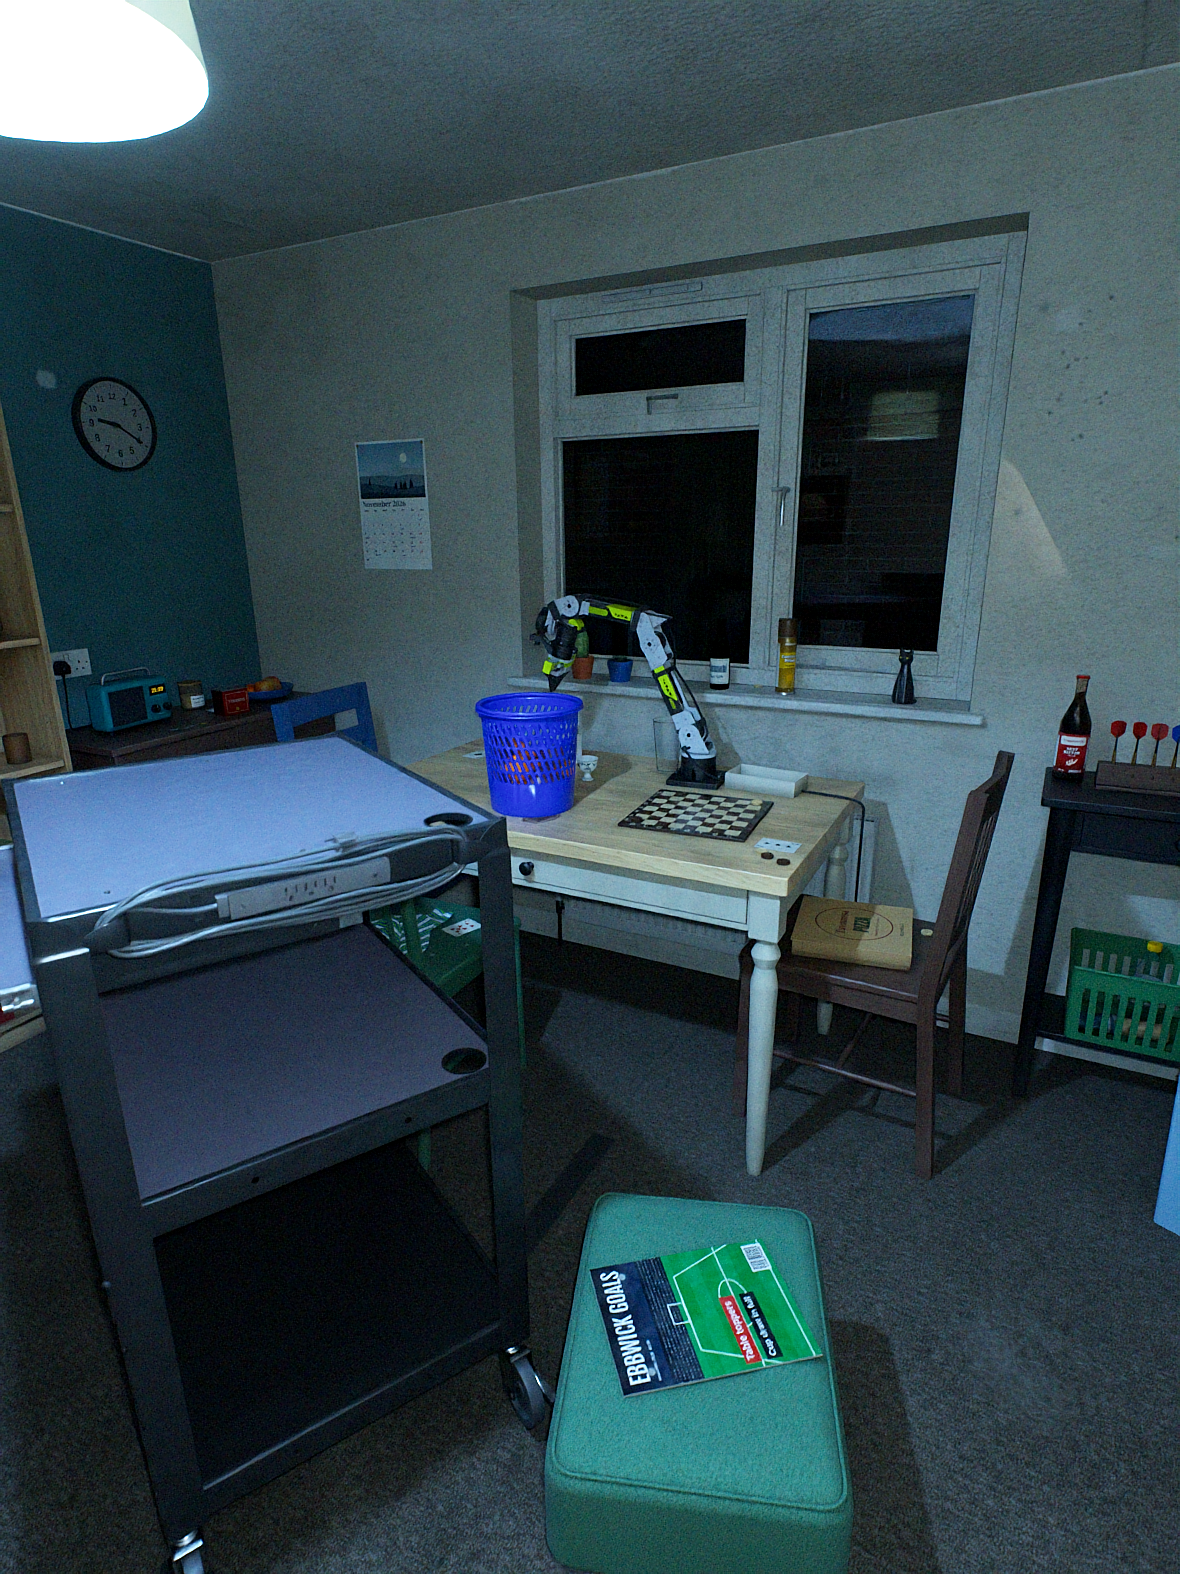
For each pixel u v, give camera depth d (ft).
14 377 8.608
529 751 6.869
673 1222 4.737
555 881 6.853
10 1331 5.511
